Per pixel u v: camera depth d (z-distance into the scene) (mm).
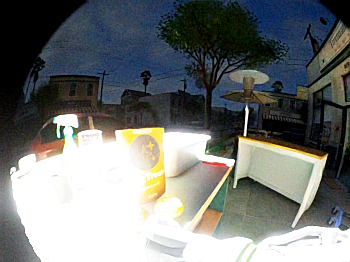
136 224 226
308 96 4648
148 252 95
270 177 1786
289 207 1541
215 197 875
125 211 245
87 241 157
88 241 158
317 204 1494
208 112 5172
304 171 1296
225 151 1930
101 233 194
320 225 1050
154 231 103
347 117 1933
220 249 79
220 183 517
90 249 142
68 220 179
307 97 4500
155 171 349
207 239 98
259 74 1994
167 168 493
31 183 53
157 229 105
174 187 440
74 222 185
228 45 3934
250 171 2156
